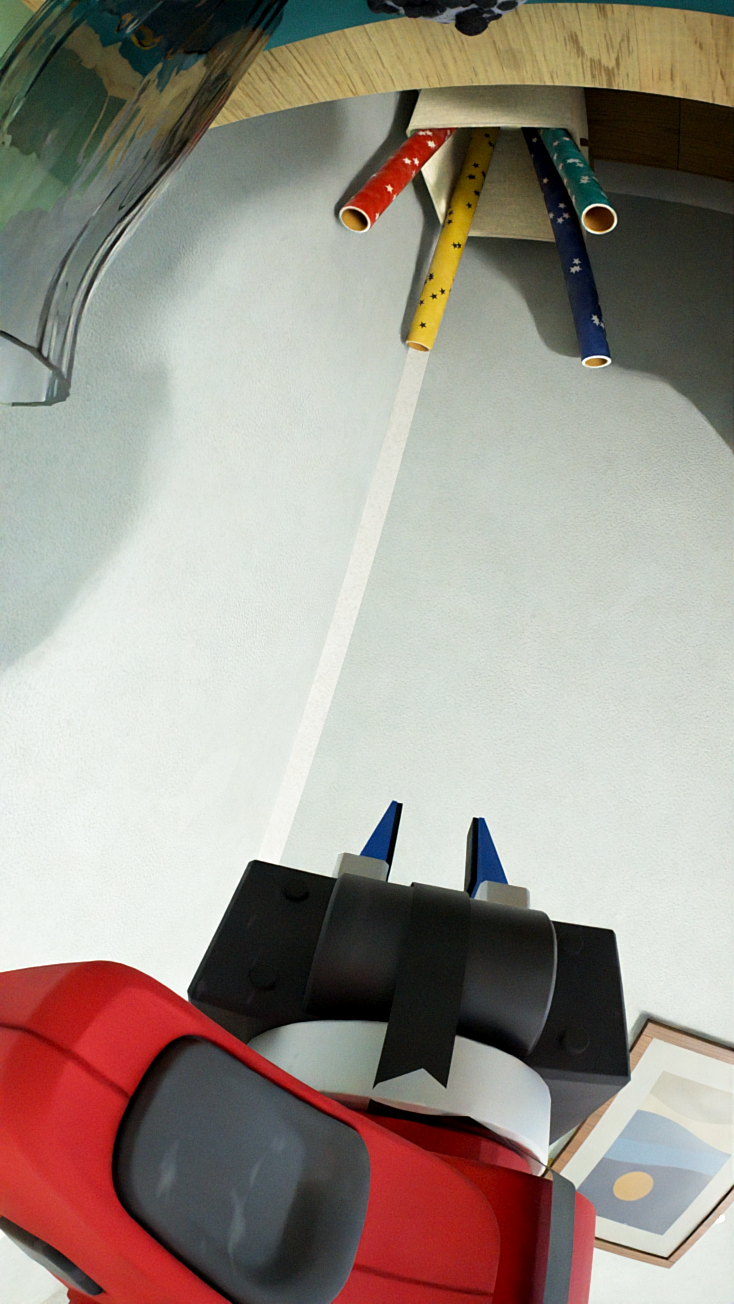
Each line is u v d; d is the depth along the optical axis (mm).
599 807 714
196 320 459
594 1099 86
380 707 883
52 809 518
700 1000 609
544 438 759
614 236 667
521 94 446
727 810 619
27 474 382
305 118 443
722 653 630
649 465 679
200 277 440
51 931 565
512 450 784
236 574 656
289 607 791
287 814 953
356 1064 82
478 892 140
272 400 600
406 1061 80
